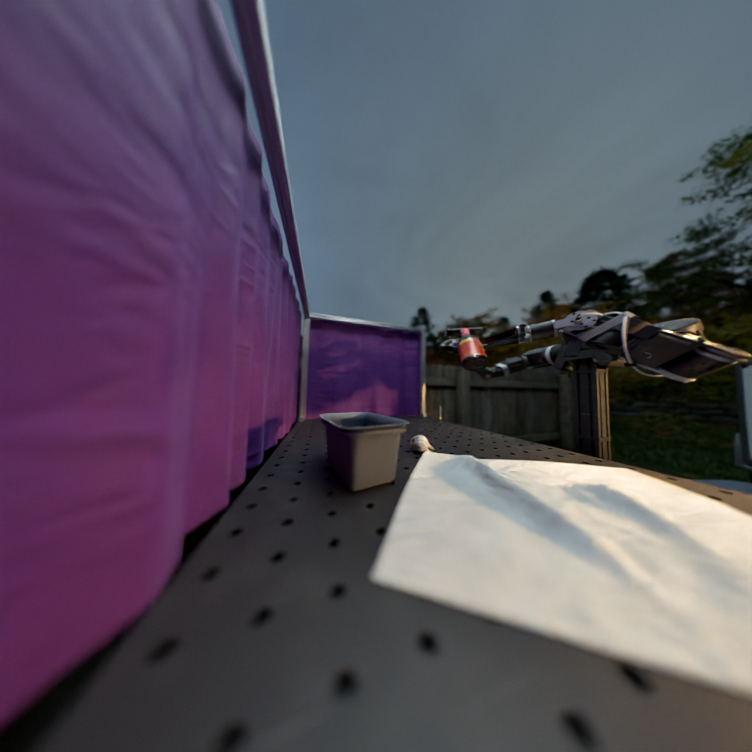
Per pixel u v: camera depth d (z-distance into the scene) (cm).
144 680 10.4
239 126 25.9
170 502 16.0
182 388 17.8
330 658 11.3
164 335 14.8
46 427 9.7
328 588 15.3
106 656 35.1
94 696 9.8
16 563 9.1
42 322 9.4
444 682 10.4
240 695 9.9
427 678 10.6
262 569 16.9
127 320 12.7
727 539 21.0
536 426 207.9
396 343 128.8
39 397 9.5
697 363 34.3
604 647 11.9
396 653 11.6
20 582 9.3
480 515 24.6
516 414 198.8
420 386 130.5
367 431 29.4
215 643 11.9
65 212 9.9
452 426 90.1
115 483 12.3
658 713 9.5
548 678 10.6
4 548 8.8
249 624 12.9
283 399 64.2
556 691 10.2
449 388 172.8
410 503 27.1
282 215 45.3
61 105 9.6
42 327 9.4
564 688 10.3
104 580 11.9
